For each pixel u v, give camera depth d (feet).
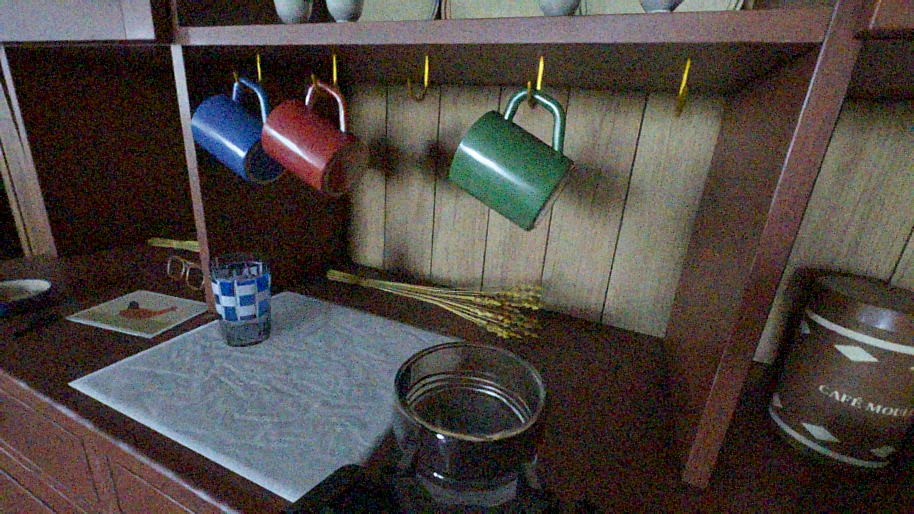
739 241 1.084
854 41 0.783
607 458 1.226
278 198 2.098
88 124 2.425
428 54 1.292
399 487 0.522
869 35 0.754
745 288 0.970
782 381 1.397
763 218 0.935
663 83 1.505
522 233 2.168
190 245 2.593
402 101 2.255
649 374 1.690
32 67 2.160
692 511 1.071
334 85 1.472
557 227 2.081
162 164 2.848
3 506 2.165
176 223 3.016
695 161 1.755
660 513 1.057
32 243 2.866
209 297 1.880
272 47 1.401
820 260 1.665
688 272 1.713
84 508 1.606
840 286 1.272
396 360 1.641
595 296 2.094
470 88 2.078
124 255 2.532
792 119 0.883
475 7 1.902
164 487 1.085
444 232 2.364
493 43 1.061
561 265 2.125
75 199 2.437
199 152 1.673
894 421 1.169
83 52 2.022
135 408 1.271
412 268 2.527
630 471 1.184
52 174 2.318
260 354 1.607
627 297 2.028
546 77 1.593
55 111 2.278
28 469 1.788
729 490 1.146
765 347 1.832
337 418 1.297
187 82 1.577
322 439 1.208
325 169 1.369
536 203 1.092
